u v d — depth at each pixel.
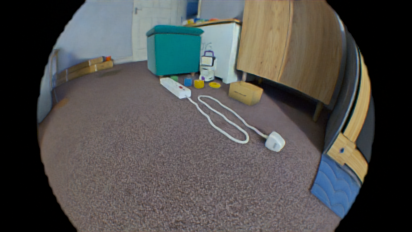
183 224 0.165
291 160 0.299
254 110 0.550
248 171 0.270
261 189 0.229
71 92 0.662
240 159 0.301
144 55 2.029
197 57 0.924
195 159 0.293
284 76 0.561
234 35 0.713
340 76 0.518
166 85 0.702
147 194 0.203
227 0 1.041
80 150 0.251
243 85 0.685
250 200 0.209
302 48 0.430
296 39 0.435
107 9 1.146
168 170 0.258
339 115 0.287
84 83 0.859
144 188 0.213
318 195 0.189
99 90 0.669
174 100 0.573
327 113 0.652
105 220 0.132
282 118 0.509
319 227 0.116
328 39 0.295
